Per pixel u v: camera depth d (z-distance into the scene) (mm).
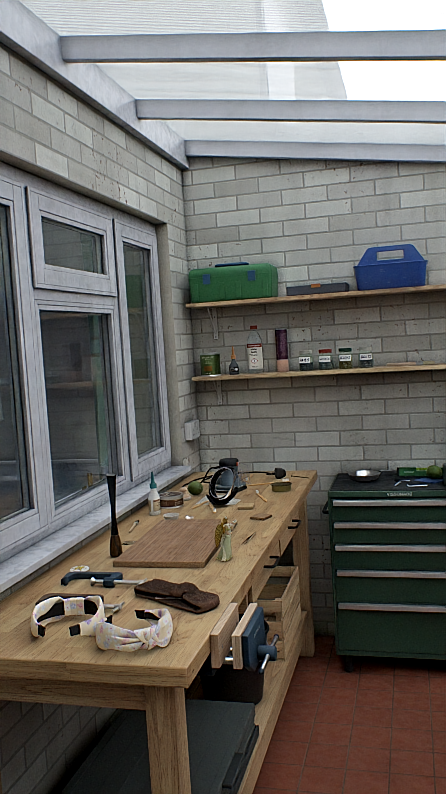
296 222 3619
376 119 2786
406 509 3187
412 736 2780
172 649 1576
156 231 3490
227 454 3807
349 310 3591
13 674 1585
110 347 2952
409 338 3531
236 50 2229
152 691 1567
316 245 3604
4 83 2095
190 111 2962
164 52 2284
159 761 1577
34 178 2366
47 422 2387
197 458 3791
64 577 2046
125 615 1792
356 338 3594
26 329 2252
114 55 2325
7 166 2208
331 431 3663
